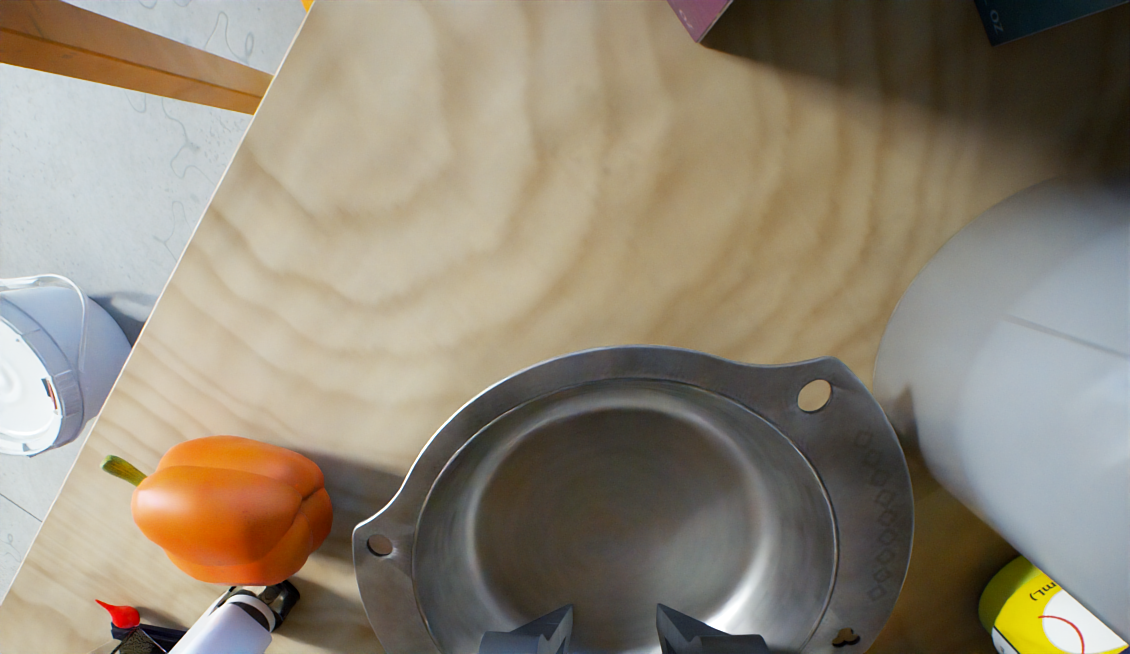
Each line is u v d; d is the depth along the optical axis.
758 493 0.299
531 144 0.230
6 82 1.059
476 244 0.252
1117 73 0.202
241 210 0.253
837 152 0.222
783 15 0.202
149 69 0.449
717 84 0.214
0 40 0.342
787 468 0.262
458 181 0.239
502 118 0.226
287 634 0.396
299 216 0.252
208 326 0.283
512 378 0.232
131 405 0.311
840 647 0.292
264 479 0.271
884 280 0.244
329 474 0.323
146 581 0.382
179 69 0.483
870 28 0.202
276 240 0.259
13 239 1.211
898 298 0.247
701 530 0.317
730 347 0.265
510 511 0.323
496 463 0.306
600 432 0.292
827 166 0.224
